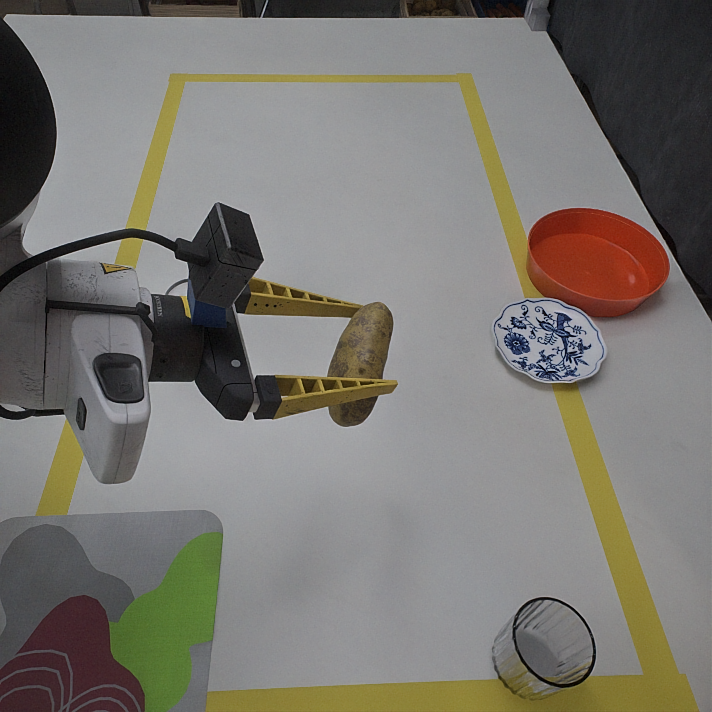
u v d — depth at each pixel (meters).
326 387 0.390
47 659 0.532
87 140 1.058
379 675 0.529
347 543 0.603
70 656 0.533
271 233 0.908
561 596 0.575
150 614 0.556
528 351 0.758
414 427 0.692
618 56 1.073
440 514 0.625
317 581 0.579
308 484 0.644
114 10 3.054
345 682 0.525
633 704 0.519
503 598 0.572
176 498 0.631
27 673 0.525
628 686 0.528
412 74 1.237
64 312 0.296
